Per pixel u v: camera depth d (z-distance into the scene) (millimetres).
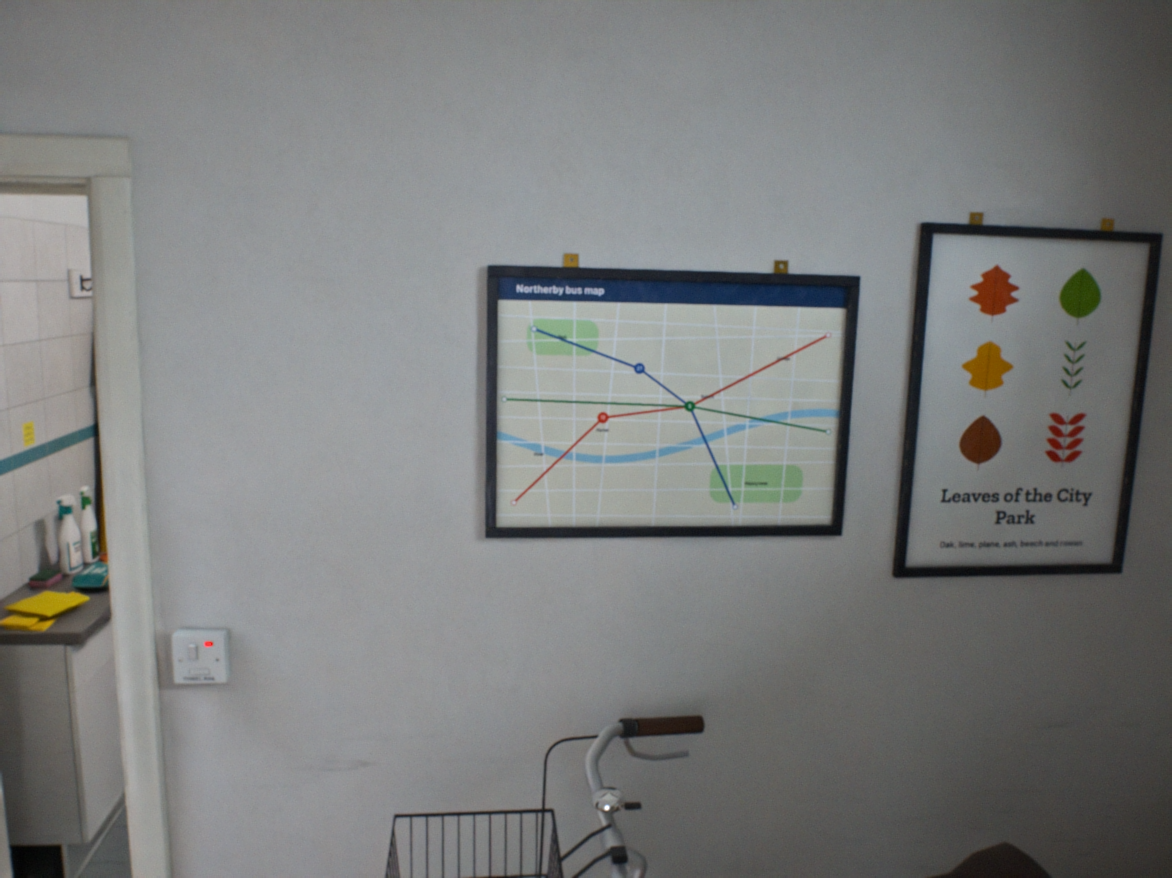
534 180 1493
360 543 1560
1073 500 1691
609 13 1462
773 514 1628
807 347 1584
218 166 1435
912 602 1695
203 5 1393
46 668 2602
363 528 1557
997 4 1528
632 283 1532
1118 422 1675
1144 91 1582
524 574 1602
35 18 1368
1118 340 1648
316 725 1605
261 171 1443
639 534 1596
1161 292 1649
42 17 1369
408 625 1594
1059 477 1679
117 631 1529
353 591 1573
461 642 1610
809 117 1525
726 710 1689
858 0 1502
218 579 1543
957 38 1531
